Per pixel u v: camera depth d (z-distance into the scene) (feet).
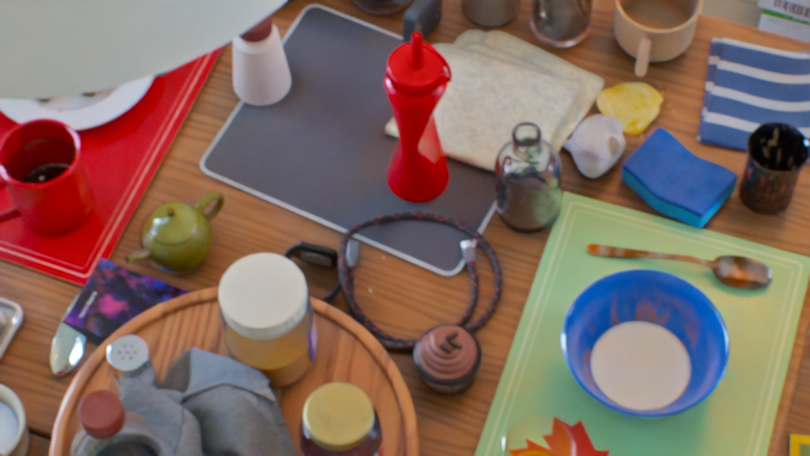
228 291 4.983
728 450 5.207
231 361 5.099
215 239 5.661
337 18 6.149
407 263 5.600
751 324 5.441
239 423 4.971
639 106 5.899
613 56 6.048
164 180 5.792
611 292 5.330
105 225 5.681
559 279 5.541
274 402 5.043
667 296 5.336
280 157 5.824
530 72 5.982
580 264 5.571
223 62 6.060
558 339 5.422
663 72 6.006
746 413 5.273
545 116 5.870
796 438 6.286
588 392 5.078
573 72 5.998
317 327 5.351
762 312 5.464
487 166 5.740
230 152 5.839
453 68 5.990
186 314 5.383
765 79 5.958
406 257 5.601
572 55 6.053
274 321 4.927
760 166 5.464
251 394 5.018
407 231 5.656
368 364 5.277
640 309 5.376
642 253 5.556
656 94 5.936
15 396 5.192
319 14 6.160
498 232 5.659
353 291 5.517
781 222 5.663
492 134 5.834
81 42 2.551
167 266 5.491
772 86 5.942
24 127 5.527
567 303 5.493
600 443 5.226
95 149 5.848
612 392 5.254
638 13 6.105
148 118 5.915
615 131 5.703
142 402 4.972
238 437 4.964
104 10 2.538
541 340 5.421
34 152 5.642
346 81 5.995
